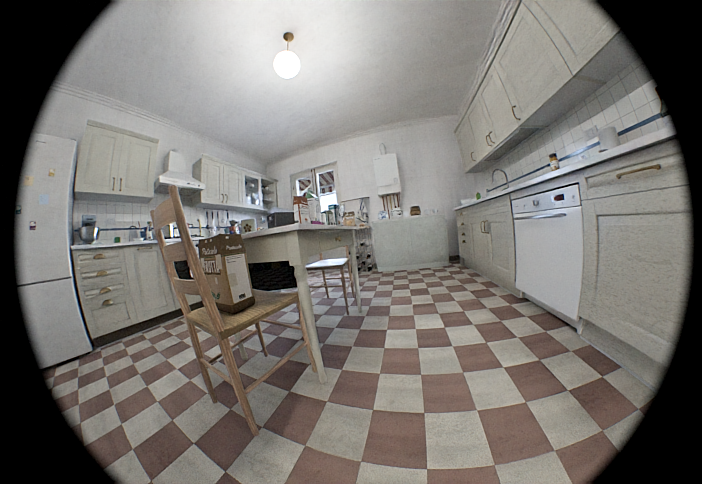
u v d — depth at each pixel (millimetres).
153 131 1338
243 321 467
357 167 3103
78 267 494
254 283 2093
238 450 305
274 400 548
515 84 791
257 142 2741
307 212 871
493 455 224
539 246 770
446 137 2604
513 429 269
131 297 891
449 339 836
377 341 957
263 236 674
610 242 313
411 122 2709
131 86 753
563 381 320
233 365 394
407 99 2138
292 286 2215
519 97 811
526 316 802
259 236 653
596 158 309
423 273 2312
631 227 220
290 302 663
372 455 321
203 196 1940
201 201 1911
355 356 840
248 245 704
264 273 2127
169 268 460
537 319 730
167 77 926
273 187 3583
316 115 2352
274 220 608
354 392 593
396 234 2641
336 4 788
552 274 663
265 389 607
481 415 363
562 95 505
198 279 360
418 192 2833
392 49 1292
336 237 1023
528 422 265
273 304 604
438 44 1178
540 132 947
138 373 495
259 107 1903
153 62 694
